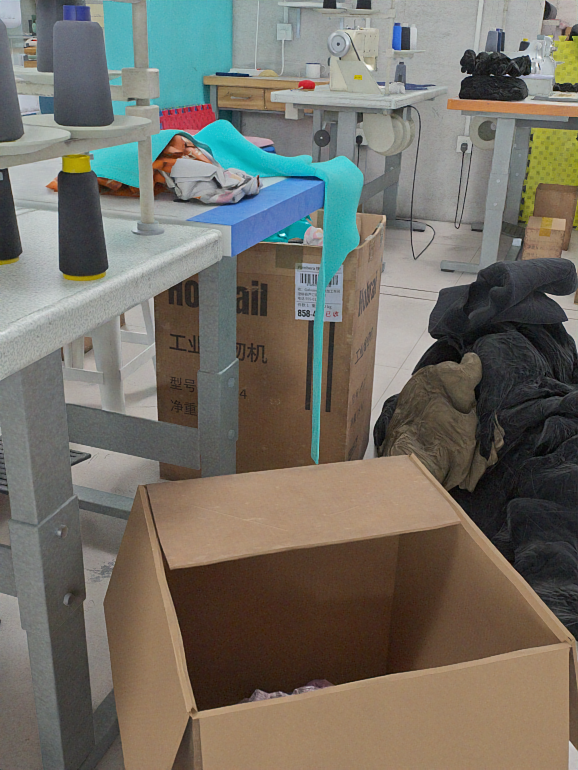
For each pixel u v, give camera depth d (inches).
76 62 30.73
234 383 56.04
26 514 36.55
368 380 76.17
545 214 163.87
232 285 53.21
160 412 73.49
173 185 46.13
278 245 64.09
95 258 30.74
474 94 131.65
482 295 74.95
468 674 31.22
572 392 66.74
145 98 35.83
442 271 147.62
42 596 37.95
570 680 34.34
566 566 61.26
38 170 54.40
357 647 51.33
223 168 50.44
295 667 50.58
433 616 45.44
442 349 77.65
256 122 194.74
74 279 30.92
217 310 51.75
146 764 31.82
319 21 181.26
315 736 29.74
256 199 47.02
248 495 42.01
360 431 75.66
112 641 41.25
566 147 178.01
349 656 51.45
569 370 75.95
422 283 139.98
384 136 139.92
